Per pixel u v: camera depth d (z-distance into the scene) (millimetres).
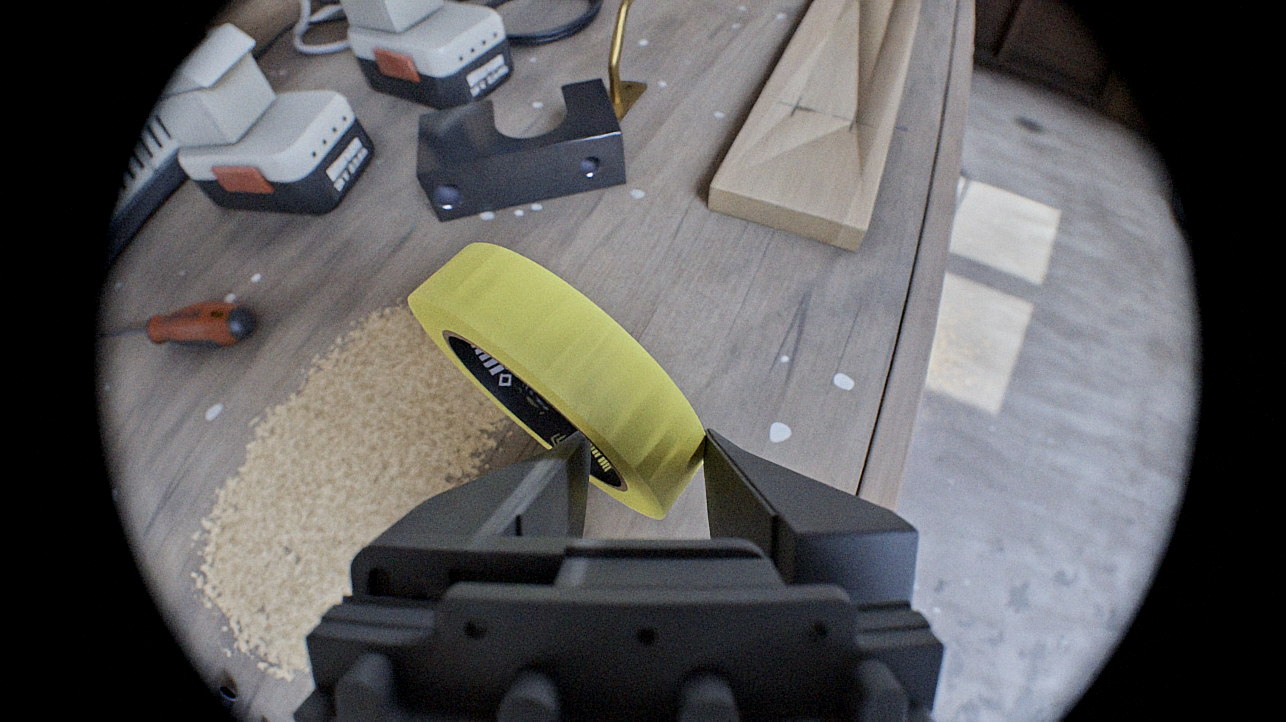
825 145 284
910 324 241
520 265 124
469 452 215
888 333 239
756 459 112
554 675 53
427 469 212
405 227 289
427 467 212
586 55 380
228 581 187
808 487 92
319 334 252
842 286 254
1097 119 1778
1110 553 957
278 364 243
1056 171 1594
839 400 222
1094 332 1252
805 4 419
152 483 210
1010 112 1773
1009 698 836
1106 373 1186
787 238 272
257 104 271
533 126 333
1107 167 1614
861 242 269
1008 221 1469
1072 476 1056
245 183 269
